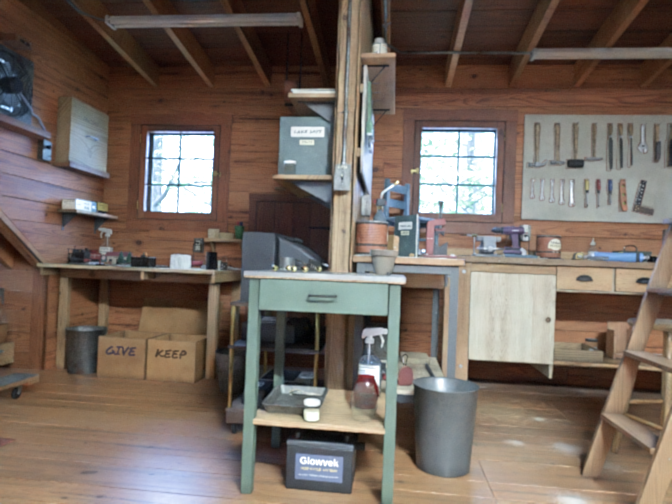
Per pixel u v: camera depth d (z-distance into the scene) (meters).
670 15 3.143
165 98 4.137
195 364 3.318
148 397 2.951
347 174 2.244
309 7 2.997
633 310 3.700
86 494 1.733
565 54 3.248
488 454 2.256
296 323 2.553
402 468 2.062
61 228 3.667
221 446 2.226
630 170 3.691
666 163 3.657
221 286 4.051
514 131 3.804
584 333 3.735
